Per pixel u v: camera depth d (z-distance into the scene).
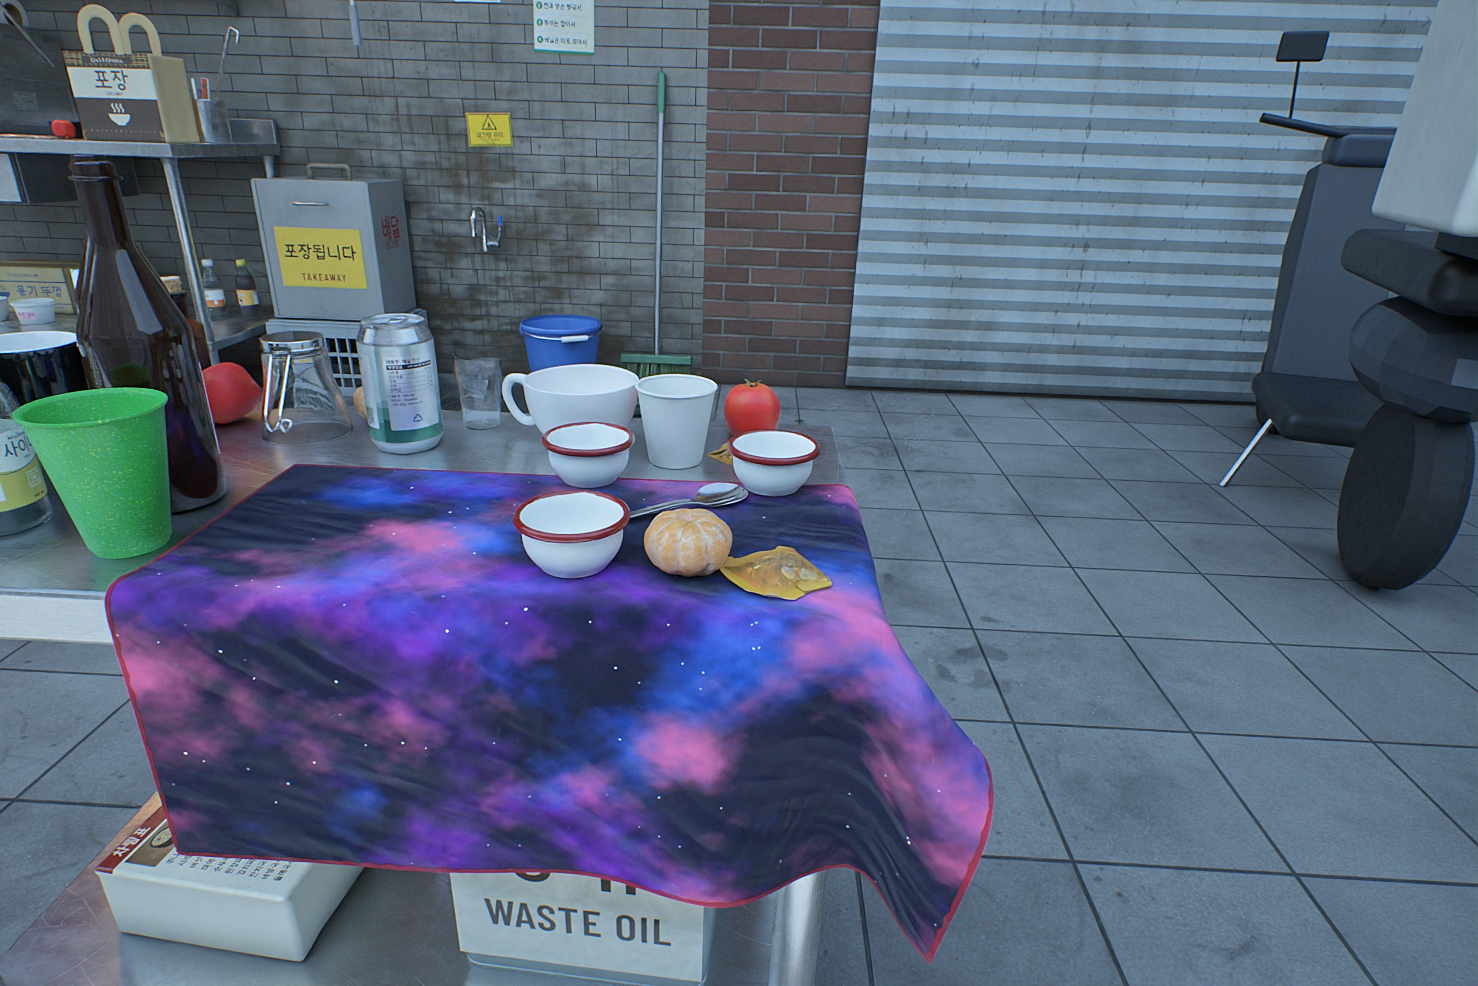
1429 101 1.455
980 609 1.769
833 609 0.536
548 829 0.592
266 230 2.864
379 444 0.776
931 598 1.807
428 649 0.532
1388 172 1.589
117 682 1.451
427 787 0.576
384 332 0.733
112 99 2.486
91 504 0.551
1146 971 0.994
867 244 3.108
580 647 0.526
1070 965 0.999
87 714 1.370
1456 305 1.534
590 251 3.182
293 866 0.794
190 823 0.601
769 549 0.617
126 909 0.802
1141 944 1.028
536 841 0.597
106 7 2.927
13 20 2.707
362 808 0.588
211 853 0.612
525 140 3.036
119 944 0.812
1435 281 1.549
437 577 0.564
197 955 0.803
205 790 0.588
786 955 0.660
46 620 0.542
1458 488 1.650
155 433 0.563
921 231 3.073
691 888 0.583
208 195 3.166
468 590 0.546
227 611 0.530
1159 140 2.920
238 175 3.132
